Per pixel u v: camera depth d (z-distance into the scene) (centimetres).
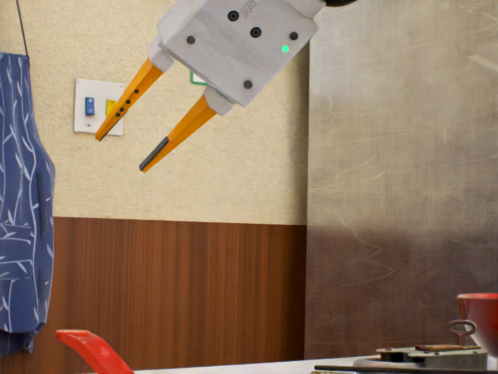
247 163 303.0
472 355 85.6
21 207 254.9
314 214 299.0
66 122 269.2
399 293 276.7
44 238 258.7
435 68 271.2
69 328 268.6
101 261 274.5
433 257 269.4
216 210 296.3
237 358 299.7
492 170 257.8
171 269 287.2
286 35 86.8
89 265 272.4
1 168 250.6
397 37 280.3
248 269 302.5
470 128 262.9
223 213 297.7
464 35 265.0
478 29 262.1
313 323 297.6
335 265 292.8
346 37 293.0
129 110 280.3
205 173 294.3
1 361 257.2
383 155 282.3
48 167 259.6
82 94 271.3
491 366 97.6
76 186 270.6
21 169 254.0
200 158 293.4
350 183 290.1
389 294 279.0
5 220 252.1
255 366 96.0
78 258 270.6
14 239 253.4
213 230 295.6
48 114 266.2
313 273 298.4
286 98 311.8
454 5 267.5
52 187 261.0
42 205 257.9
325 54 298.4
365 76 287.7
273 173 308.5
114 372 51.1
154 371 90.5
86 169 272.4
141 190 282.1
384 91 282.9
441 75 269.8
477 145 261.2
